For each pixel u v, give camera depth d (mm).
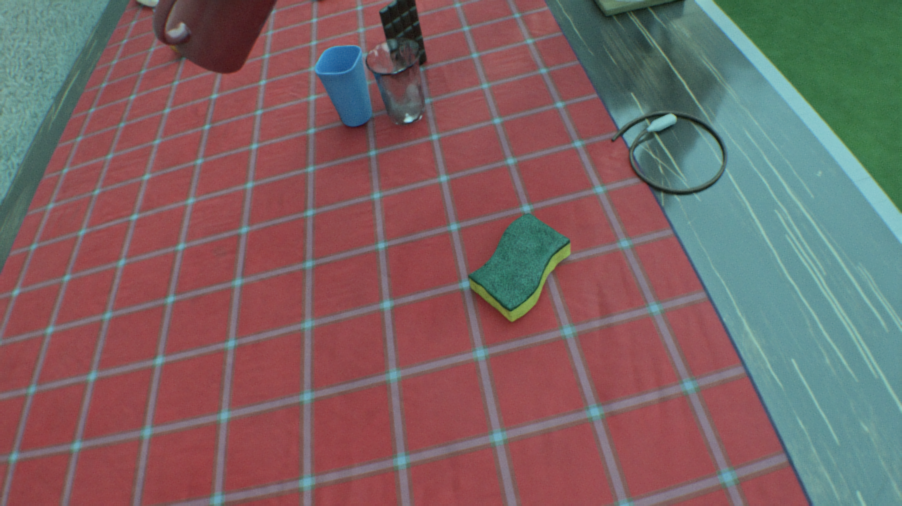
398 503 471
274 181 767
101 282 701
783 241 568
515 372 529
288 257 673
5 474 541
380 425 518
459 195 690
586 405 497
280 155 801
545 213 647
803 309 516
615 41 841
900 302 499
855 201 582
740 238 581
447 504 463
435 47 912
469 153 735
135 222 765
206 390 573
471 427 503
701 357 506
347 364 566
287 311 621
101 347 632
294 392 555
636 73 784
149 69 1050
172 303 657
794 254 556
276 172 778
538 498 454
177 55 1063
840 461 424
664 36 830
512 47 874
